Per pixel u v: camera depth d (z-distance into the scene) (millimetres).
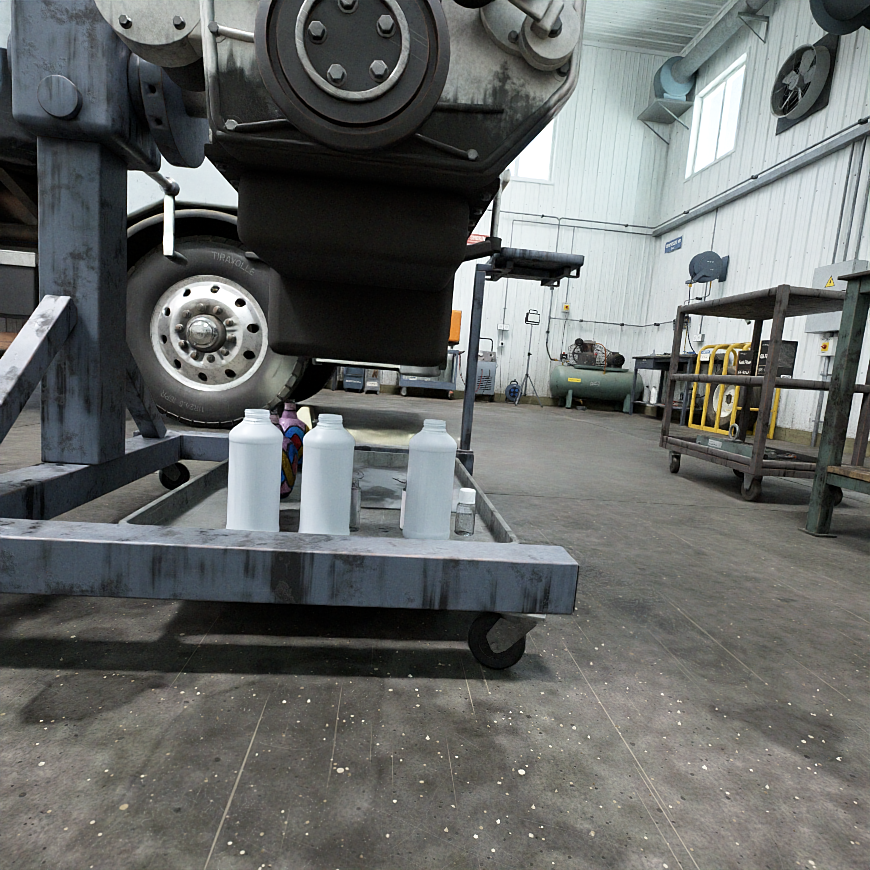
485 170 756
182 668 780
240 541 767
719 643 993
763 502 2339
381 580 768
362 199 811
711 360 6215
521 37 711
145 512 916
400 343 1139
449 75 735
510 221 8727
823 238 5415
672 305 8276
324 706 720
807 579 1385
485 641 837
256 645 857
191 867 481
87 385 1138
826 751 711
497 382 9055
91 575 731
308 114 650
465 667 843
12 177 3117
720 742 712
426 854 513
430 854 513
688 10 7598
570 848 532
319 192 804
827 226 5389
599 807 587
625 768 650
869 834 580
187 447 1694
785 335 5856
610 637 981
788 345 2275
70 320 1097
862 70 5096
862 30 5132
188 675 764
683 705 789
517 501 1985
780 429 5808
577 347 9095
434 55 653
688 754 684
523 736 692
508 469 2644
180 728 656
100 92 1019
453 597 780
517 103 748
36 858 478
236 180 865
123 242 1198
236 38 705
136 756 606
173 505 1038
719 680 865
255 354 3178
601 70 8543
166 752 615
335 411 4951
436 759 639
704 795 616
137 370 1405
